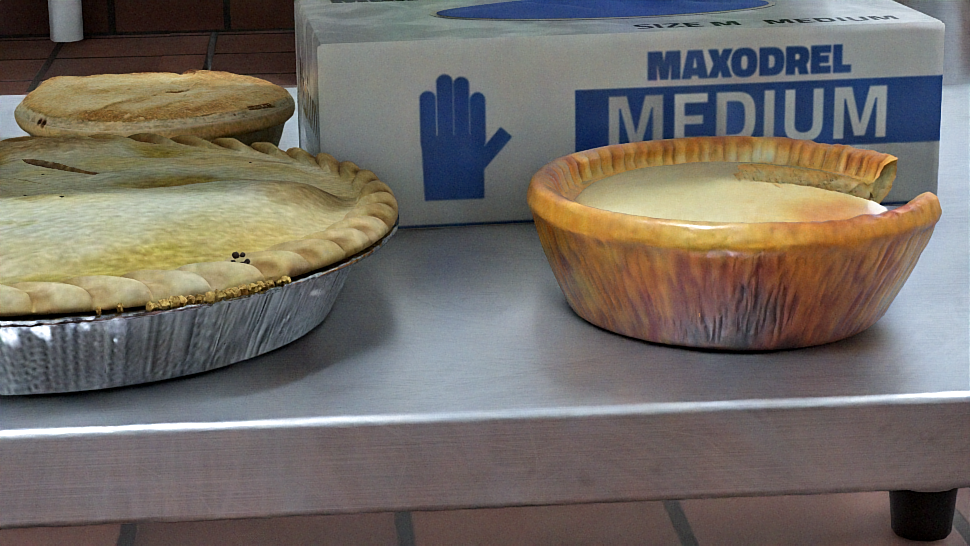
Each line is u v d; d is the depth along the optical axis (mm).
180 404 621
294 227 670
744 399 620
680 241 644
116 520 610
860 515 1198
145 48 2757
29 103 902
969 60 1088
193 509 611
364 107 799
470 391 629
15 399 627
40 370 622
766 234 640
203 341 638
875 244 650
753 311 652
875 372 642
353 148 802
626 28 818
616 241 655
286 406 618
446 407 616
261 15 2872
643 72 811
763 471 623
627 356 660
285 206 682
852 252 648
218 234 654
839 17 838
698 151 760
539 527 1186
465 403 619
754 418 618
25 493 605
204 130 873
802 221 644
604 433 616
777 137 761
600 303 675
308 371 649
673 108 817
